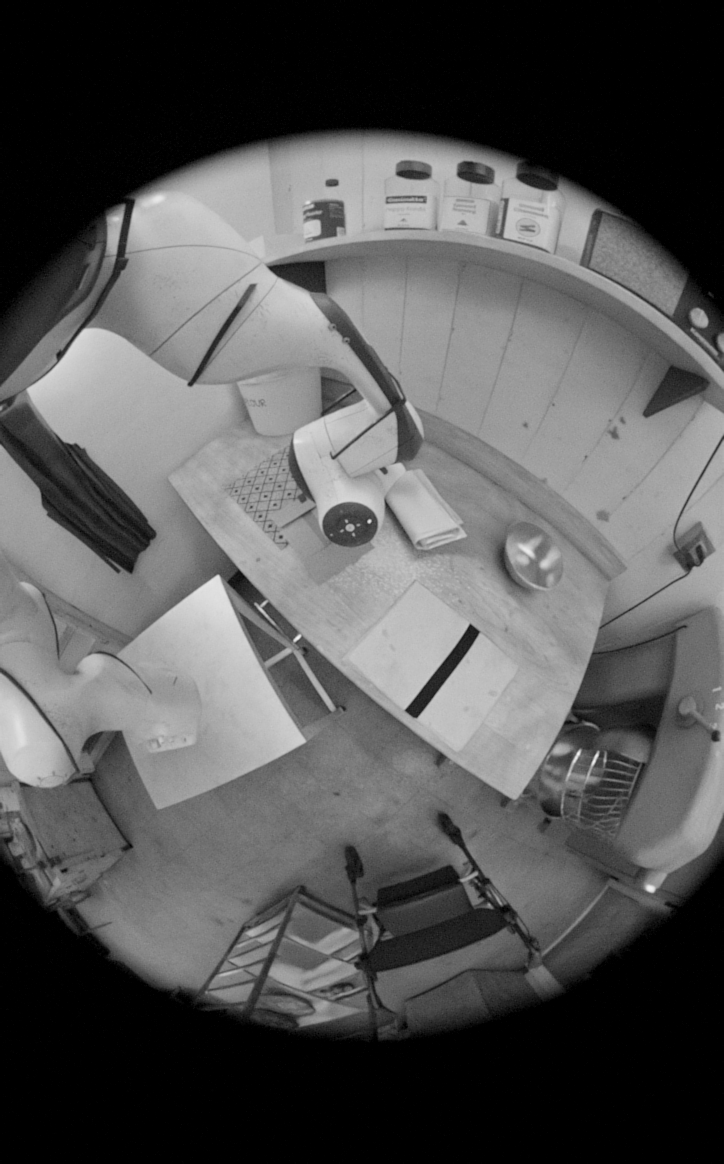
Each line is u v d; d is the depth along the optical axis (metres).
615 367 0.189
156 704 0.288
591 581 0.522
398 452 0.289
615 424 0.278
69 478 0.338
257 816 0.940
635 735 0.317
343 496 0.294
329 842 0.895
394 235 0.119
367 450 0.284
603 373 0.221
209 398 0.638
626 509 0.378
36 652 0.100
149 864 0.593
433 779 1.051
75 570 0.525
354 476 0.330
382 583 0.520
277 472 0.648
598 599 0.501
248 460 0.682
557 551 0.485
